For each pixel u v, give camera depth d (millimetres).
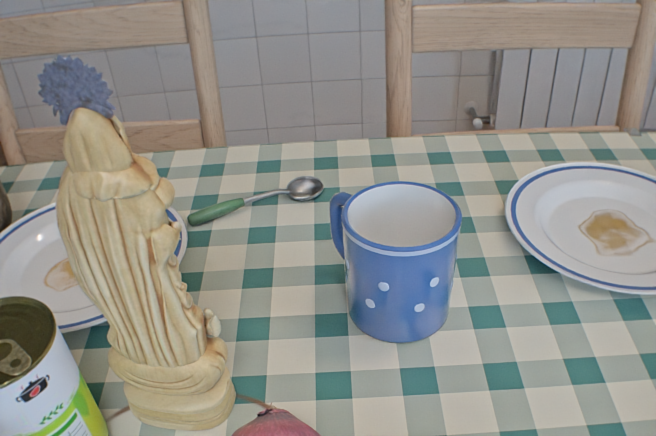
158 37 818
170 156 682
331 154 669
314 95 1894
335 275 527
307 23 1734
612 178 590
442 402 429
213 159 672
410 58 763
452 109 1942
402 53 753
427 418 420
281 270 534
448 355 459
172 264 345
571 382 436
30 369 318
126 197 300
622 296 497
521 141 678
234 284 524
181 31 811
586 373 441
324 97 1900
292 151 677
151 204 309
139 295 345
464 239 556
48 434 348
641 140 678
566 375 441
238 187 629
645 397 423
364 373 450
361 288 441
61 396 347
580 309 488
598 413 416
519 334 471
